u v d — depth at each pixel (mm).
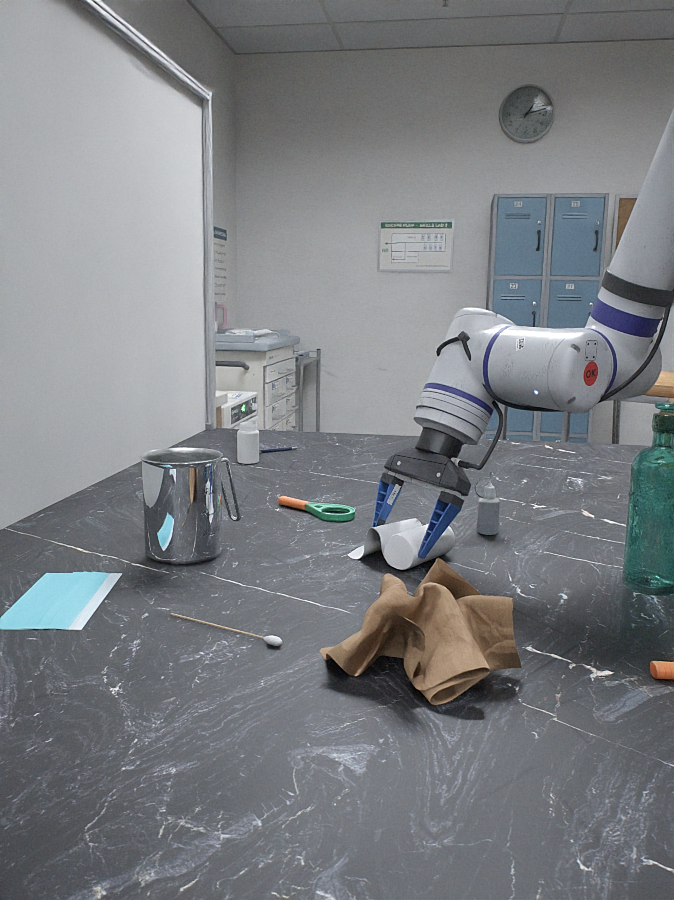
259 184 4867
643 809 551
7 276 1181
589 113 4505
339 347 4973
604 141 4519
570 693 714
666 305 990
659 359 1064
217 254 4551
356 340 4948
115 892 467
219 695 702
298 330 4994
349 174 4773
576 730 652
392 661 773
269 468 1654
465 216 4712
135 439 1676
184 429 1973
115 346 1560
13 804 547
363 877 482
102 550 1101
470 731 649
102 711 672
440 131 4648
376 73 4645
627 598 948
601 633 846
